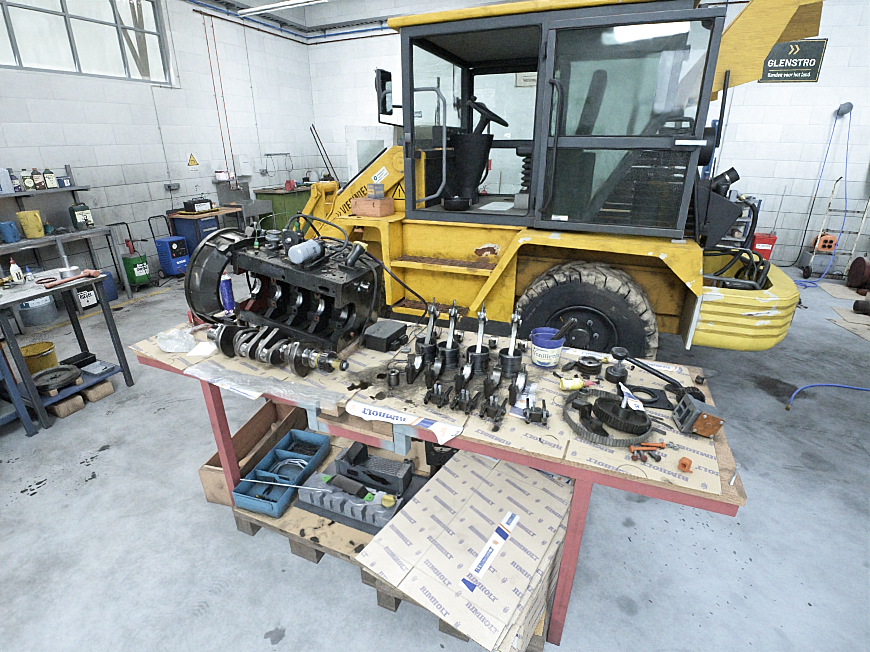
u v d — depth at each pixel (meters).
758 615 1.596
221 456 1.918
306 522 1.879
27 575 1.756
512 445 1.243
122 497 2.193
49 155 4.633
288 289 1.892
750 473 2.327
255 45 7.066
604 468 1.150
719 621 1.582
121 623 1.585
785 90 5.765
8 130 4.249
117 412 2.921
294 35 7.856
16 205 4.413
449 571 1.351
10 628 1.543
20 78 4.265
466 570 1.354
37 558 1.836
